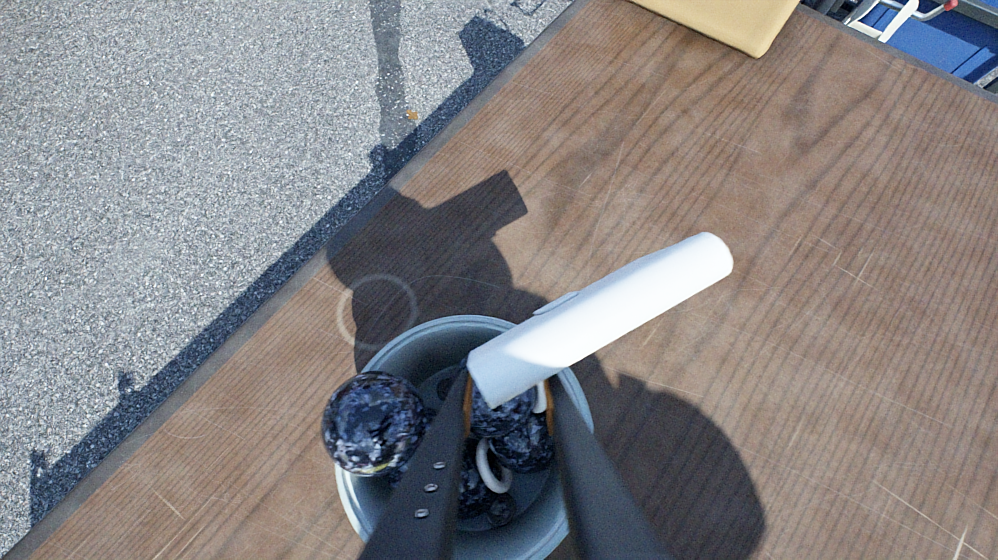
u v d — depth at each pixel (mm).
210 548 353
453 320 296
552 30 547
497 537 322
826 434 382
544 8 1592
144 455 377
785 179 472
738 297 426
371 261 440
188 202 1316
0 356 1156
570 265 438
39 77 1482
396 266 438
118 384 1131
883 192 466
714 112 503
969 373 401
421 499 115
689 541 354
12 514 1028
